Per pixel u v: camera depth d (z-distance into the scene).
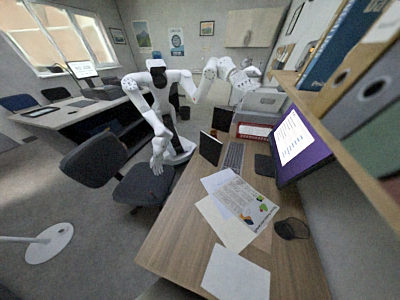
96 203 1.310
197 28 2.807
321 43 0.351
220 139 1.049
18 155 1.922
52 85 2.287
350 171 0.155
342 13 0.292
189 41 3.031
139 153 1.940
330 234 0.438
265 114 1.181
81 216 1.209
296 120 0.590
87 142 0.705
